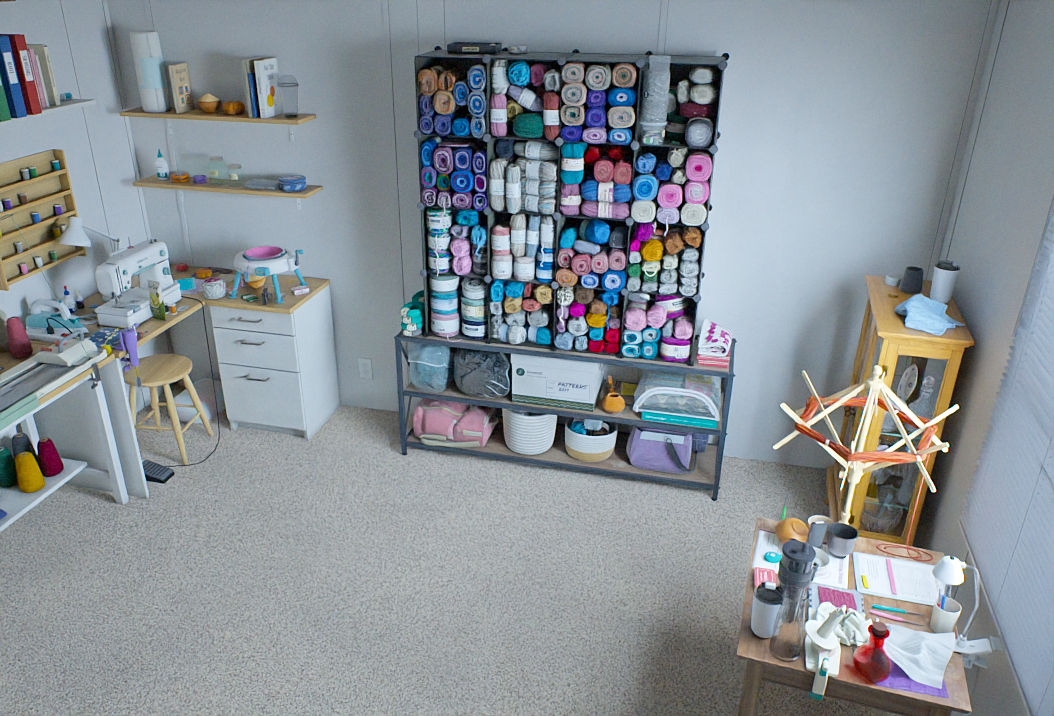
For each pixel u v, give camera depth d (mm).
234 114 4032
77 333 3398
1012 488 2371
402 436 4192
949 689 2199
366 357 4555
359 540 3623
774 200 3655
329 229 4285
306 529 3692
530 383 3909
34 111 3381
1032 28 2754
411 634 3116
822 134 3494
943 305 2997
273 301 4101
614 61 3236
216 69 4078
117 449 3819
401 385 4065
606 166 3412
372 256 4285
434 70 3458
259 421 4372
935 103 3339
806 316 3833
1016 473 2360
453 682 2906
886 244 3611
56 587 3350
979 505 2597
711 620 3184
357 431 4457
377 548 3570
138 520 3758
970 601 2694
